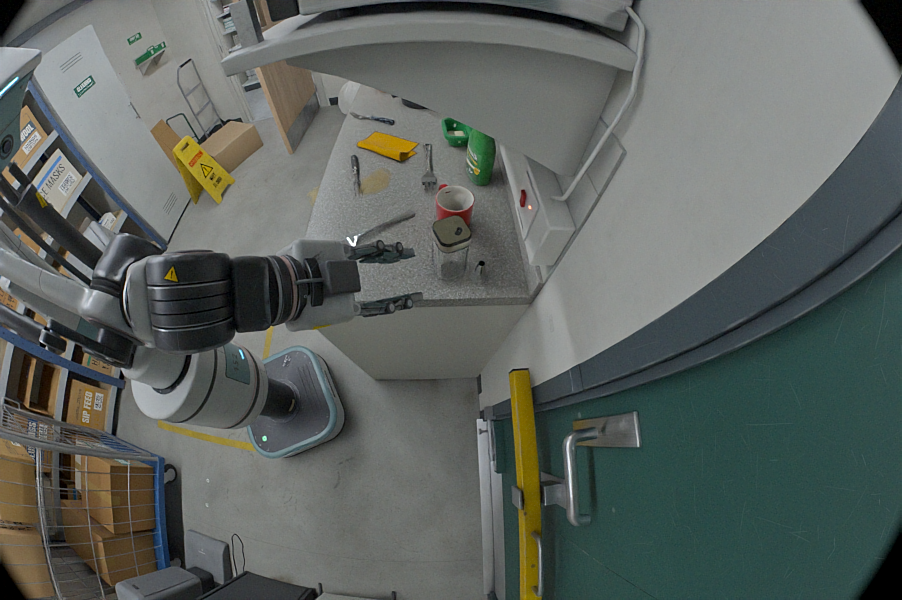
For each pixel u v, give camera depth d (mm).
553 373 483
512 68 230
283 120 1904
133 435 1084
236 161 2108
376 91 976
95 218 1174
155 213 1550
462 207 622
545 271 502
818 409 71
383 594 890
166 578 500
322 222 649
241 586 696
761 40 57
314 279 235
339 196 689
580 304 387
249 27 150
